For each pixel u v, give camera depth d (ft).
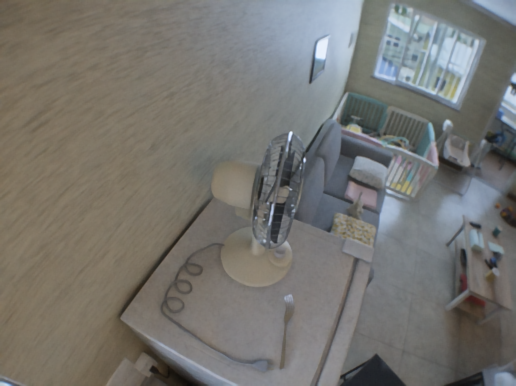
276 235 1.910
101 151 1.488
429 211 9.836
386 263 8.236
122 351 2.557
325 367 2.026
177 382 4.767
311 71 5.088
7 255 1.105
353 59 10.847
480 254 6.718
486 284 6.066
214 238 2.762
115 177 1.692
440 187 10.889
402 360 6.323
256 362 1.984
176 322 2.193
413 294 7.548
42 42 0.817
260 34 2.583
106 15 1.031
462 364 6.094
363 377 4.131
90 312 1.914
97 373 2.232
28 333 1.361
